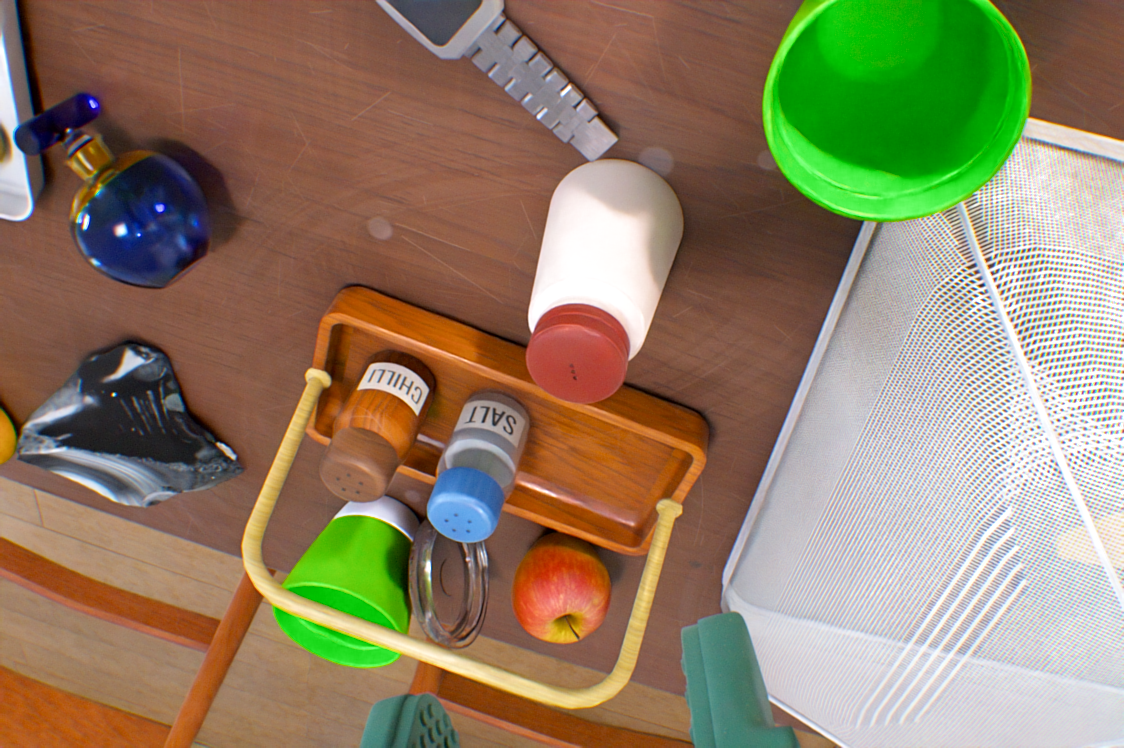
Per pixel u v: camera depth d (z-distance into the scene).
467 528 0.466
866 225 0.407
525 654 2.062
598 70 0.391
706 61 0.379
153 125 0.450
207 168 0.461
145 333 0.546
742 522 0.551
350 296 0.479
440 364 0.506
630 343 0.363
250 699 2.476
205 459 0.590
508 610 0.655
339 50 0.407
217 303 0.519
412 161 0.437
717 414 0.501
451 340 0.478
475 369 0.474
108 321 0.546
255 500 0.630
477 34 0.377
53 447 0.559
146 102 0.443
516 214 0.445
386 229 0.465
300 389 0.551
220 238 0.489
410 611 0.560
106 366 0.549
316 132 0.436
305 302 0.506
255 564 0.411
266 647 2.272
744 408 0.495
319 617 0.405
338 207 0.462
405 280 0.483
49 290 0.539
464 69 0.402
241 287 0.508
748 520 0.539
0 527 2.174
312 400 0.485
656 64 0.384
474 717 1.040
